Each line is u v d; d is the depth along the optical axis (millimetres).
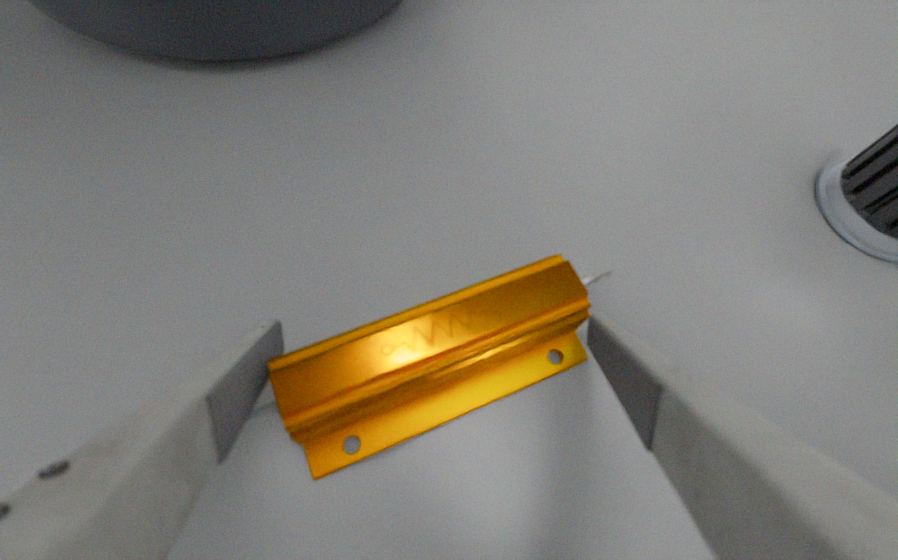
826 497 64
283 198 170
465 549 125
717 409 86
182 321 147
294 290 154
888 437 147
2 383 135
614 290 163
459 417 140
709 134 201
